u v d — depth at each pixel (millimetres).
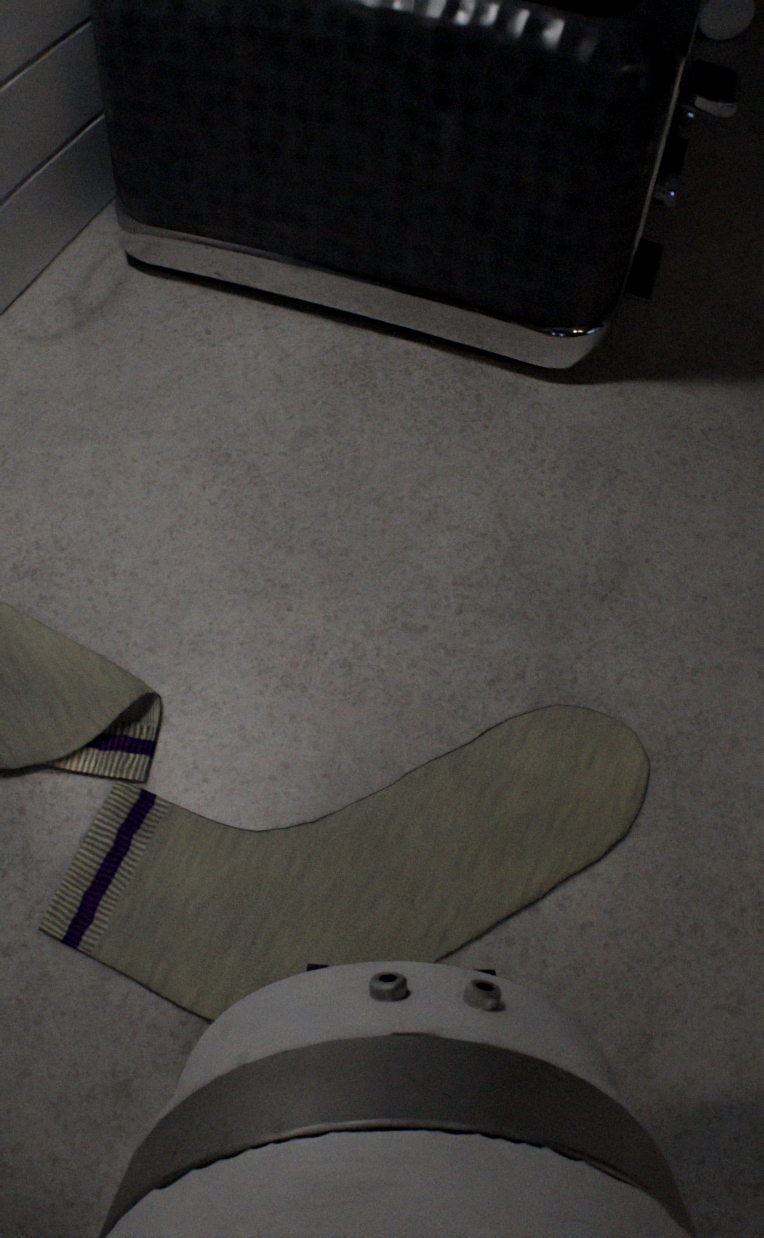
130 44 388
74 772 374
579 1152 95
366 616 414
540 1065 112
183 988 333
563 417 473
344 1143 91
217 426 461
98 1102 312
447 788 376
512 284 439
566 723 391
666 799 379
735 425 478
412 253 444
